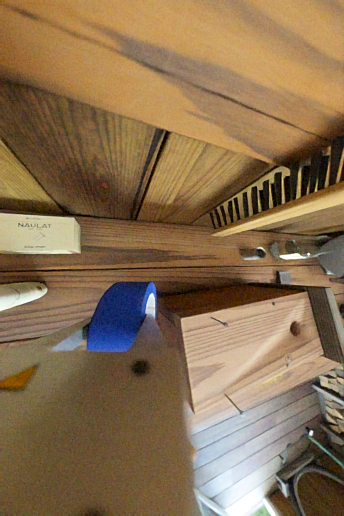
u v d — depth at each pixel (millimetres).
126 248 308
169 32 64
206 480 1097
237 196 240
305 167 147
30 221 222
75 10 58
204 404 163
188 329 172
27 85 80
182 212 299
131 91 84
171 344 210
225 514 1059
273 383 371
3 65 72
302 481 1305
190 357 167
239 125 106
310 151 132
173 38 66
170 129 108
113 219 310
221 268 380
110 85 81
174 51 70
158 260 327
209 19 61
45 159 152
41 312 243
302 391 1550
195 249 364
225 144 122
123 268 302
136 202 251
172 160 158
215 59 73
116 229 308
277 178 157
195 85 83
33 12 58
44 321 242
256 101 91
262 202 190
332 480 1306
